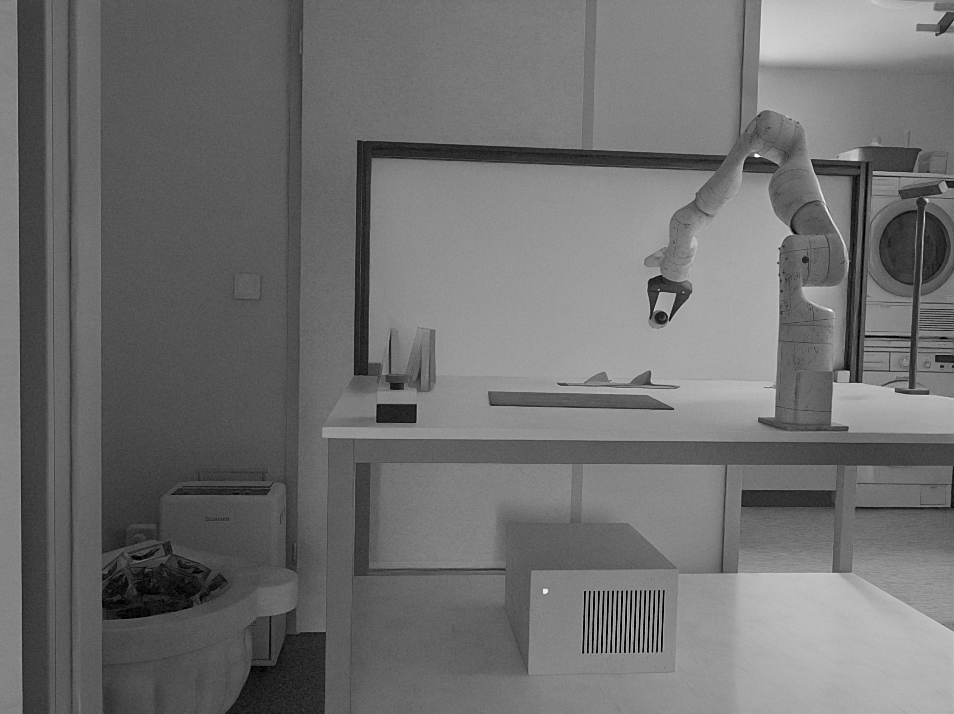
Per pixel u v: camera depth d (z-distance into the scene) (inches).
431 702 64.00
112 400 96.91
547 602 68.93
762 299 98.20
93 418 25.61
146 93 95.26
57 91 23.09
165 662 61.82
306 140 96.06
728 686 67.92
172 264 96.61
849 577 97.12
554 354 96.31
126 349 96.72
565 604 69.08
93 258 25.37
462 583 91.87
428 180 93.85
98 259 25.79
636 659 69.92
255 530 87.25
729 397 77.85
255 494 87.81
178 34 95.19
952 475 184.32
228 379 97.91
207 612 63.07
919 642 78.08
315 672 89.63
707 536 104.07
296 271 97.40
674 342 97.53
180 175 96.11
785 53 178.24
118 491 97.57
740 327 98.15
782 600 88.75
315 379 97.73
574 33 97.98
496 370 95.80
